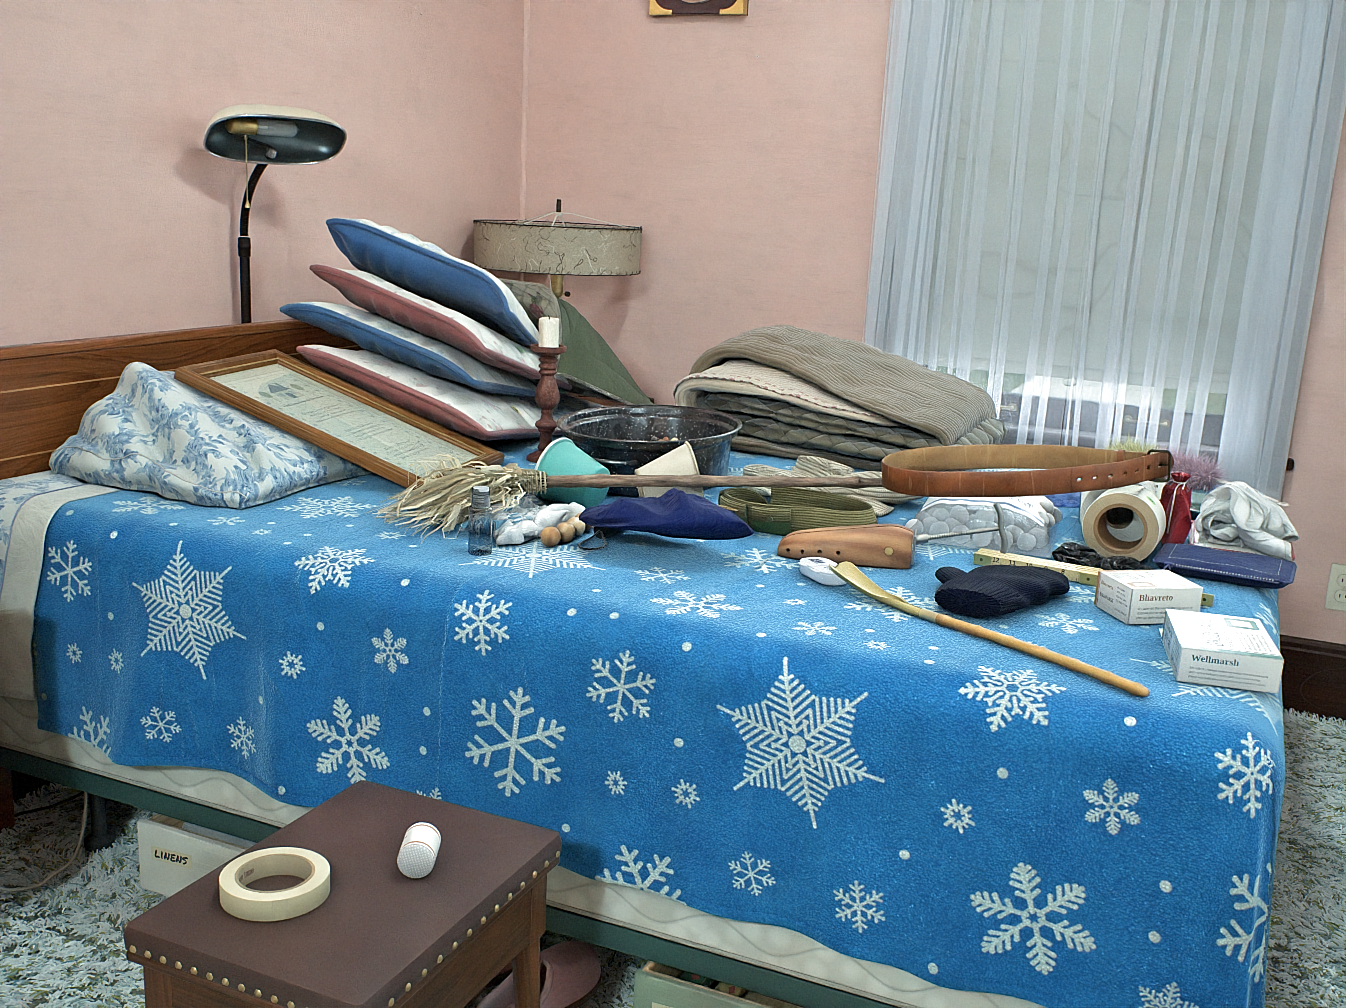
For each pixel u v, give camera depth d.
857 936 1.570
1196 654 1.520
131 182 2.503
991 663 1.562
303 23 2.876
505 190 3.735
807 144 3.452
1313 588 3.166
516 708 1.732
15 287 2.301
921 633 1.660
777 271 3.555
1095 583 1.911
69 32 2.329
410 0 3.212
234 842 2.093
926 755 1.517
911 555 2.031
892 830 1.547
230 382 2.389
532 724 1.726
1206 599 1.840
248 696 1.933
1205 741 1.405
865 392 2.717
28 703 2.170
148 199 2.547
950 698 1.507
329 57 2.970
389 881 1.425
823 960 1.654
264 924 1.332
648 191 3.661
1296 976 2.109
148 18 2.485
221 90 2.682
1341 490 3.098
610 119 3.664
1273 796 1.392
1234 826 1.388
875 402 2.660
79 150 2.383
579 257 3.330
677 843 1.672
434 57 3.335
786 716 1.579
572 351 2.768
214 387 2.303
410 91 3.263
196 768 2.041
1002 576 1.772
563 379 2.842
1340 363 3.046
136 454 2.177
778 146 3.485
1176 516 2.113
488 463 2.446
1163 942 1.428
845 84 3.381
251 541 1.932
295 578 1.863
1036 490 2.045
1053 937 1.496
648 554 1.964
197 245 2.681
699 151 3.577
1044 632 1.690
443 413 2.504
